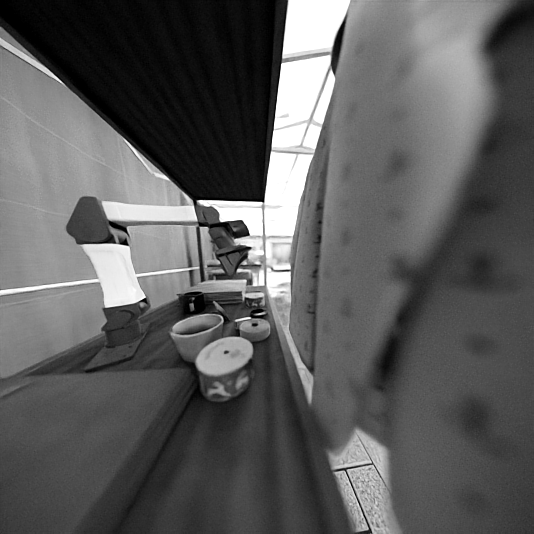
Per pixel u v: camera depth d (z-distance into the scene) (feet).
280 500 0.397
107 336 1.068
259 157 2.019
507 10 0.200
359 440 1.780
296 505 0.388
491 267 0.196
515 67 0.201
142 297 1.218
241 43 0.956
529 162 0.178
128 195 3.016
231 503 0.393
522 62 0.196
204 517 0.372
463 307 0.215
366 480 1.456
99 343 1.172
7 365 1.522
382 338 0.286
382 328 0.282
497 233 0.195
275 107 1.320
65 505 0.338
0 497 0.351
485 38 0.212
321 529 0.353
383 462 1.584
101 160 2.579
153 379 0.696
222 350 0.815
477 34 0.216
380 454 1.649
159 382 0.678
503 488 0.166
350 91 0.468
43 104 1.881
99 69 1.076
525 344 0.165
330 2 2.403
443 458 0.215
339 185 0.470
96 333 2.394
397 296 0.258
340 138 0.504
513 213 0.184
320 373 0.573
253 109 1.375
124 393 0.624
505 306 0.181
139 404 0.575
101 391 0.635
